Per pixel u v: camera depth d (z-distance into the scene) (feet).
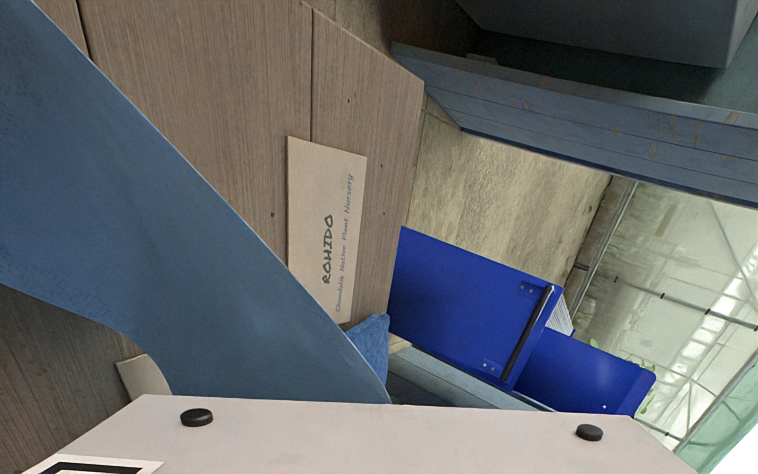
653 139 3.397
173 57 0.702
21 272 0.672
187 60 0.719
